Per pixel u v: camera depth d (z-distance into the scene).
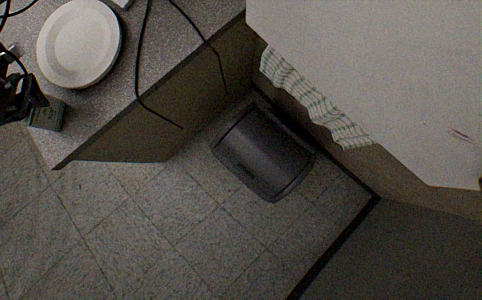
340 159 1.199
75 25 0.636
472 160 0.223
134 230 1.096
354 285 0.776
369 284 0.731
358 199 1.232
